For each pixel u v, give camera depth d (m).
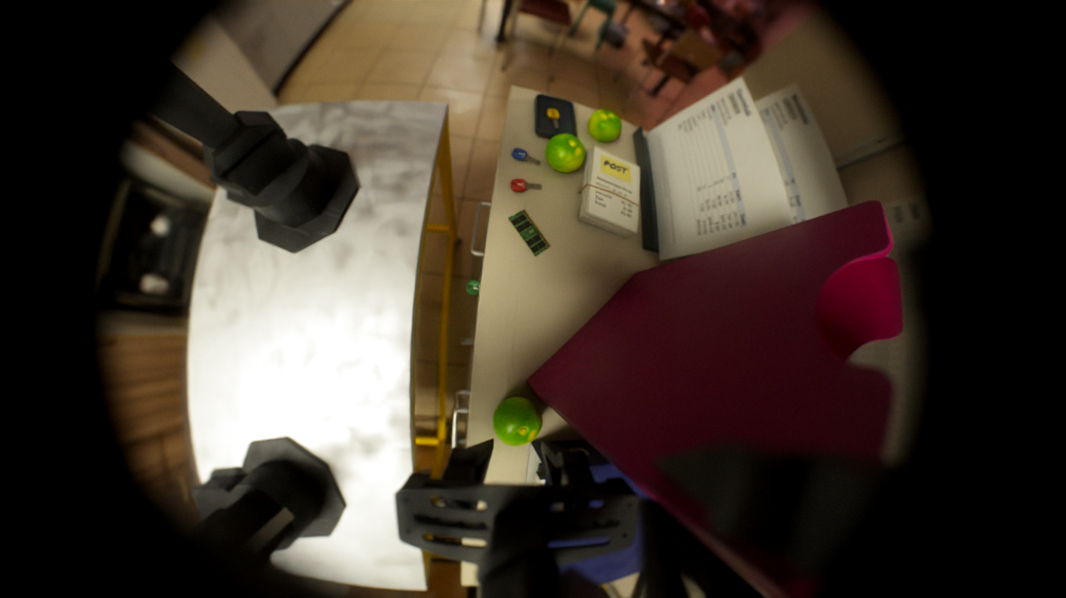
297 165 0.241
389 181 0.349
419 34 1.292
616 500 0.109
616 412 0.144
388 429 0.315
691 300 0.180
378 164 0.346
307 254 0.308
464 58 1.353
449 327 1.177
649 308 0.230
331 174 0.318
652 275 0.304
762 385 0.078
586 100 1.550
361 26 1.183
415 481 0.122
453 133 1.276
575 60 1.598
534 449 0.289
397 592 0.496
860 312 0.087
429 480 0.125
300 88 1.050
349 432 0.299
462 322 1.194
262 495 0.187
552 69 1.519
